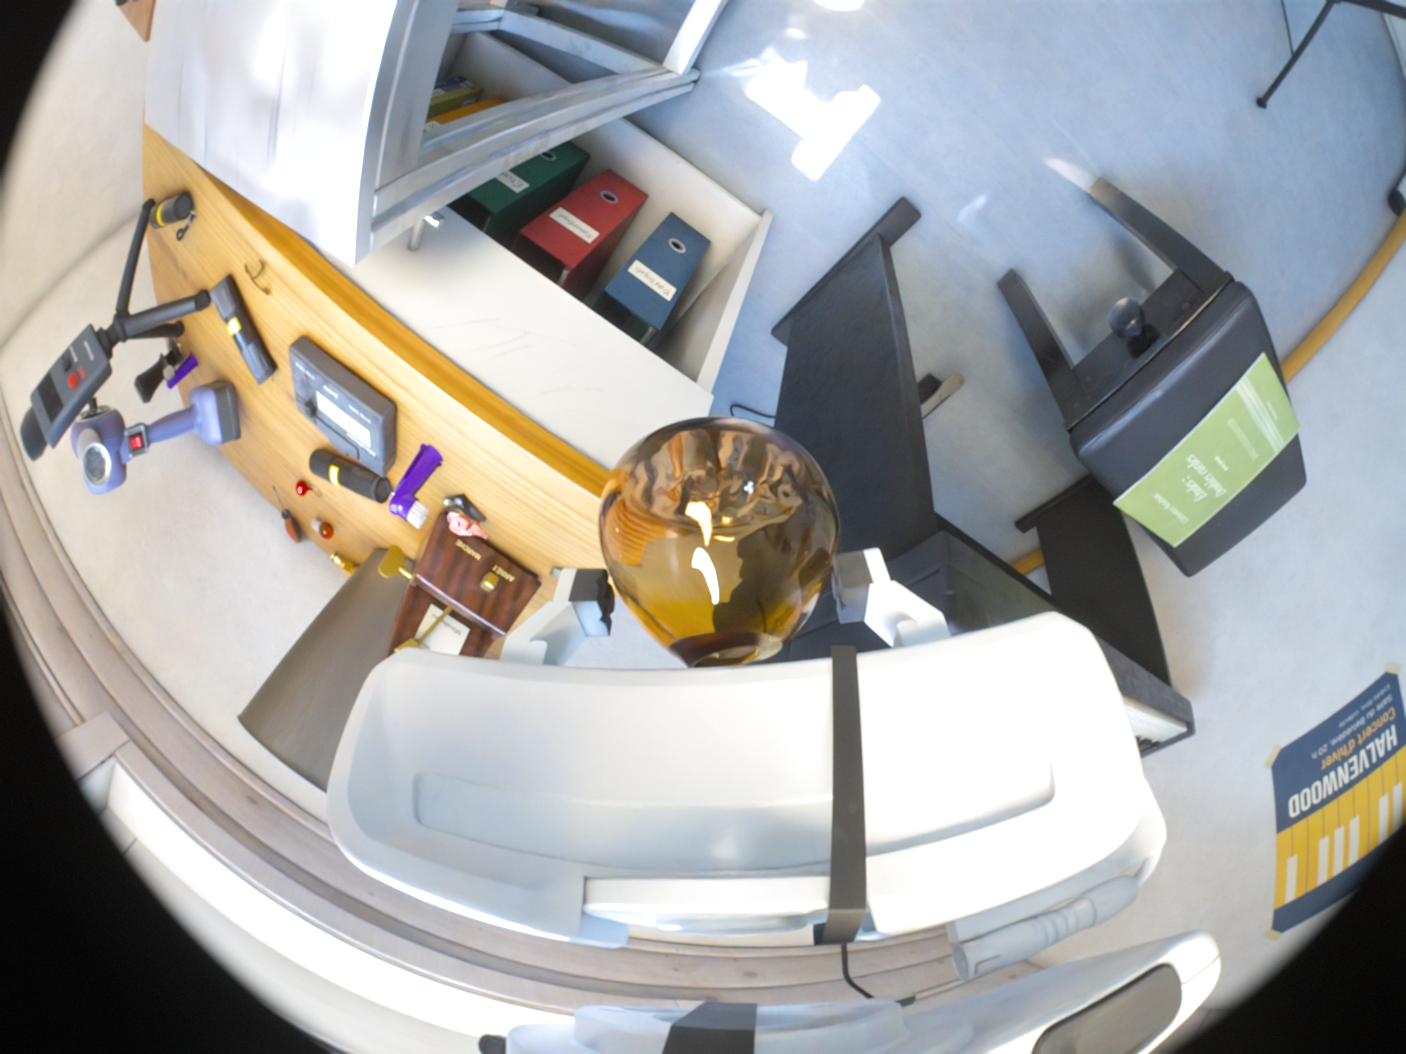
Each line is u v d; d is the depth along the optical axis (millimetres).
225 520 465
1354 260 616
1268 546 722
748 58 771
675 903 52
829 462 581
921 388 1113
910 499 424
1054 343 710
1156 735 547
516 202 644
